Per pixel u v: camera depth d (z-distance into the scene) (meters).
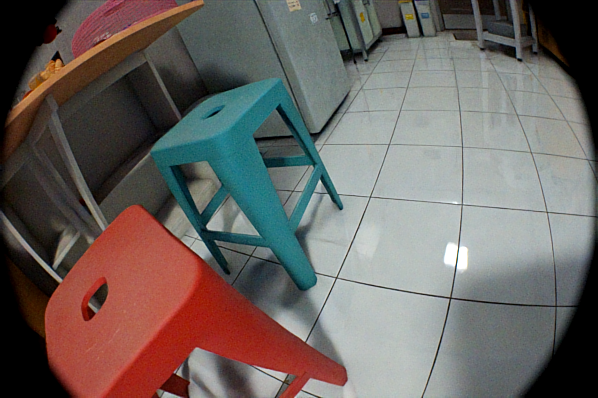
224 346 0.231
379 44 2.331
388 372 0.451
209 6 0.918
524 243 0.509
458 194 0.721
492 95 1.042
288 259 0.618
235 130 0.461
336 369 0.436
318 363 0.373
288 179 1.085
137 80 0.896
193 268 0.219
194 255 0.236
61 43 0.618
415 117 1.111
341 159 1.061
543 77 1.010
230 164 0.477
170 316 0.189
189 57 1.208
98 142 0.858
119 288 0.237
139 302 0.211
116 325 0.196
